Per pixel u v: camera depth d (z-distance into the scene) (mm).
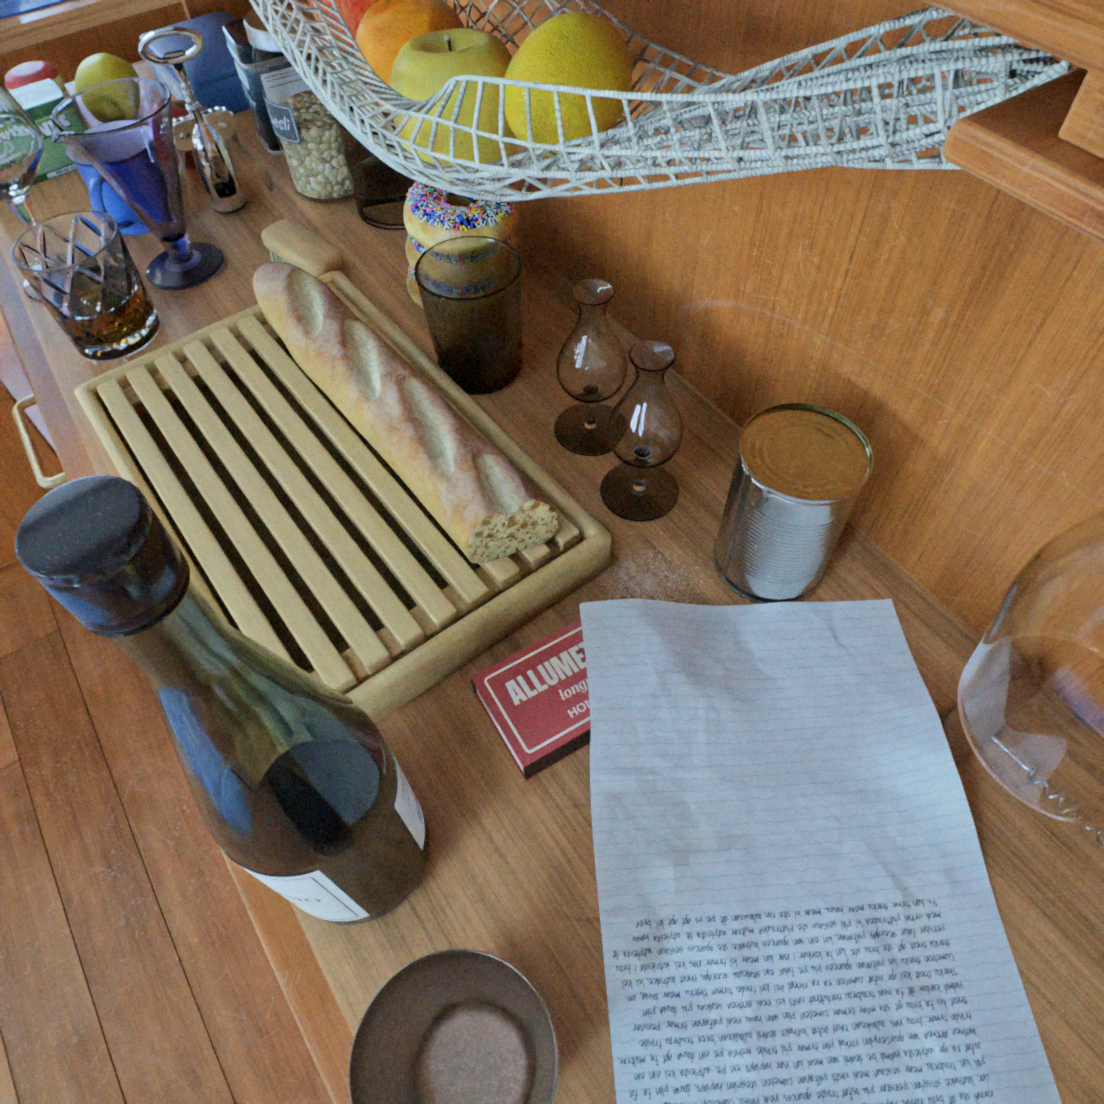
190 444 564
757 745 462
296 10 383
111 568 184
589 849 430
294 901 364
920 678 478
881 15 355
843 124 219
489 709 456
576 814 442
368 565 498
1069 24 96
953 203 372
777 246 483
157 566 197
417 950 403
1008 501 430
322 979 396
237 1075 1105
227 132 761
